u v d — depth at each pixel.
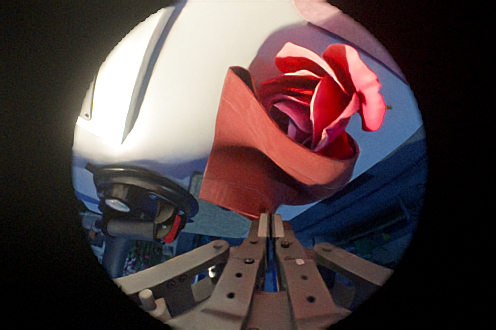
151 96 0.139
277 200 0.143
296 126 0.096
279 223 0.103
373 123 0.079
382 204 1.704
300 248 0.073
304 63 0.102
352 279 0.053
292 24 0.099
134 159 0.207
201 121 0.163
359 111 0.104
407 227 1.751
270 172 0.165
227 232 0.450
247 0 0.087
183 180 0.247
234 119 0.131
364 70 0.069
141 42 0.089
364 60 0.114
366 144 0.190
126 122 0.141
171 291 0.054
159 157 0.205
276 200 0.141
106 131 0.146
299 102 0.091
